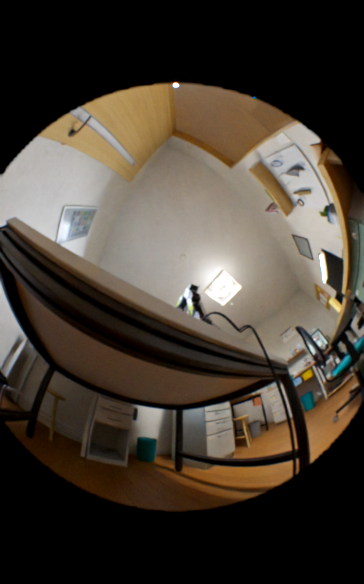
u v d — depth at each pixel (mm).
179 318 181
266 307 2343
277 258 1690
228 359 203
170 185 1188
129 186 1055
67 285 117
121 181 844
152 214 1433
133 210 1382
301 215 568
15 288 127
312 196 267
